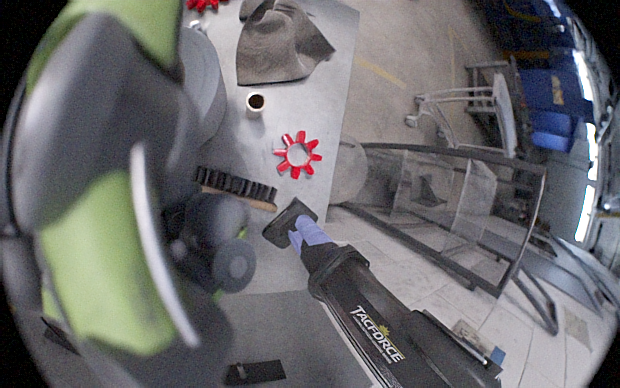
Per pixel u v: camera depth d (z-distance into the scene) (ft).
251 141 0.850
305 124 0.928
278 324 0.926
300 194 1.050
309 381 0.595
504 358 0.562
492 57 6.489
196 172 0.741
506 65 3.254
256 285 1.125
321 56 0.789
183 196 0.194
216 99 0.487
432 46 4.252
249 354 0.681
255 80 0.720
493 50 6.443
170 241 0.186
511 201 10.240
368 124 4.325
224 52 0.622
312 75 0.843
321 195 1.105
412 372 0.211
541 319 0.736
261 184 0.890
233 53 0.643
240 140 0.826
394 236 3.084
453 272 1.979
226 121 0.766
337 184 2.789
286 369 0.644
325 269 0.514
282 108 0.852
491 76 6.763
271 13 0.515
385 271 1.913
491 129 6.558
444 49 4.505
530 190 1.776
